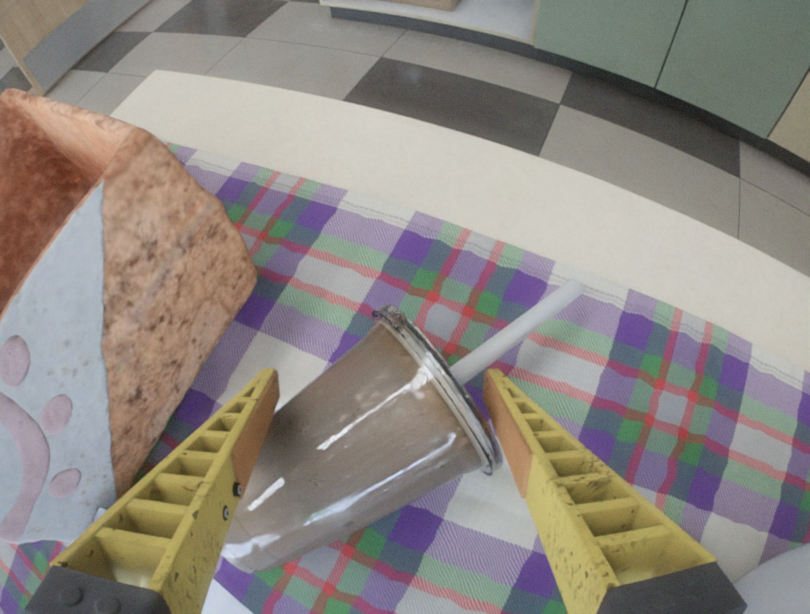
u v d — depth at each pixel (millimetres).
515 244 234
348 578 170
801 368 196
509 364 207
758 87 1001
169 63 1547
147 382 173
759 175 1183
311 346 215
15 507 117
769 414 188
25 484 121
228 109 293
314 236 241
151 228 150
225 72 1470
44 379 124
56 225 242
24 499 121
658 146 1229
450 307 220
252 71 1456
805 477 171
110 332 146
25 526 122
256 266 235
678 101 1269
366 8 1431
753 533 164
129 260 145
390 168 259
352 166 261
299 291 228
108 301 142
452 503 183
